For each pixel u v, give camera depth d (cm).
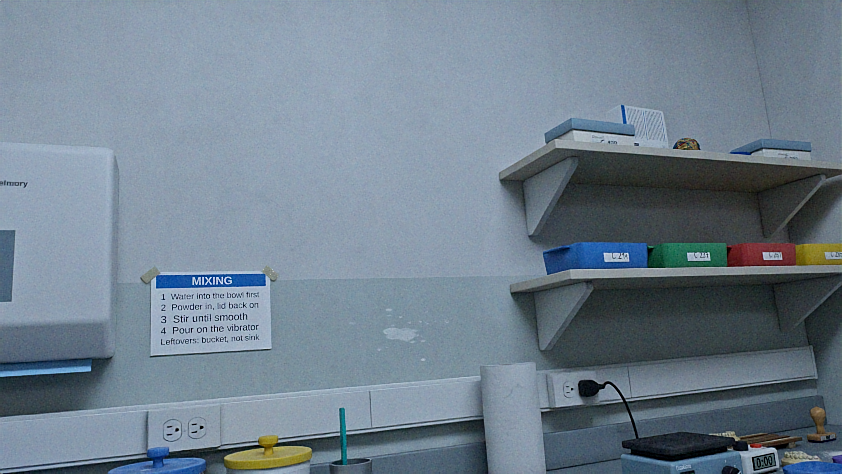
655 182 154.6
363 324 123.9
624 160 133.6
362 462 106.5
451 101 142.2
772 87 181.0
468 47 147.0
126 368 106.5
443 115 140.7
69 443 98.7
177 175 116.2
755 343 162.7
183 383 109.4
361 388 118.4
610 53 163.9
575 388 132.9
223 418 108.0
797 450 132.5
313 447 115.6
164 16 121.2
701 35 178.9
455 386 125.4
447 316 131.1
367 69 135.7
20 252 92.6
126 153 113.5
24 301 91.5
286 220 122.3
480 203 139.7
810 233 169.9
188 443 102.9
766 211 171.1
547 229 145.1
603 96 159.9
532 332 138.1
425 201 134.6
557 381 131.7
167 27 121.0
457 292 133.1
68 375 103.1
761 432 154.8
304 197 124.6
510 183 143.8
